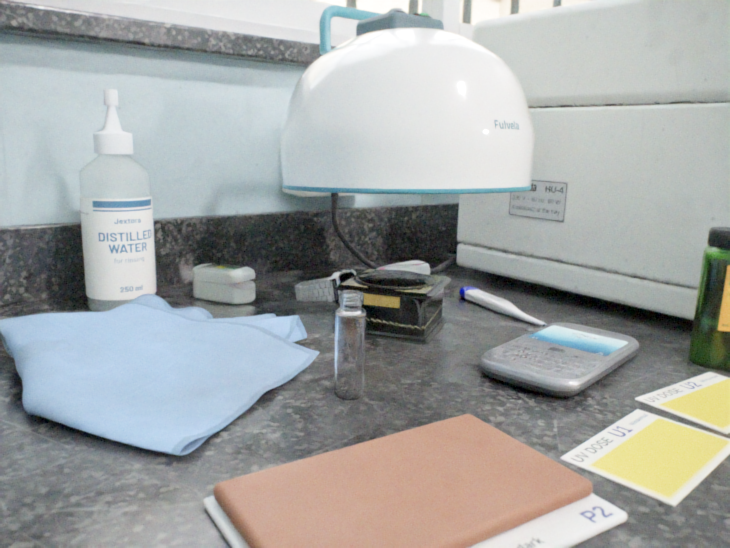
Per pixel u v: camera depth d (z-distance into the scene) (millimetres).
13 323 407
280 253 731
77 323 421
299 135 488
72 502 268
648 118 538
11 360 431
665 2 517
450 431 316
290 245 737
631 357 457
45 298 585
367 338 499
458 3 921
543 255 639
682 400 391
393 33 478
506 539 244
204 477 290
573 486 269
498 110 450
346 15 557
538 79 621
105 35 573
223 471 296
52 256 582
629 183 558
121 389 369
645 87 538
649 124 538
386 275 516
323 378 414
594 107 579
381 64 450
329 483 265
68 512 261
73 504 267
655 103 540
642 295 560
